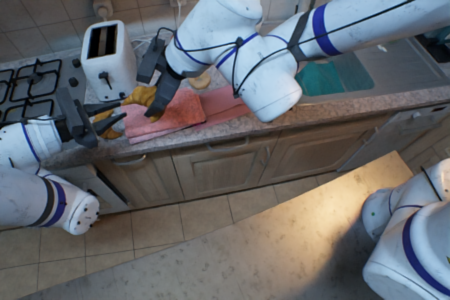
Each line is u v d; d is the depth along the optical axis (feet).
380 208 2.126
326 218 2.321
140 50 3.546
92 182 3.196
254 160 4.011
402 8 0.969
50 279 4.612
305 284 2.034
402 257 1.313
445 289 1.116
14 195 1.116
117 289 1.984
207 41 1.373
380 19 1.060
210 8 1.251
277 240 2.223
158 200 4.769
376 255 1.532
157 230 5.212
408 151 5.278
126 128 2.706
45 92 3.135
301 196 2.428
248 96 1.446
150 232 5.186
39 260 4.778
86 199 1.720
